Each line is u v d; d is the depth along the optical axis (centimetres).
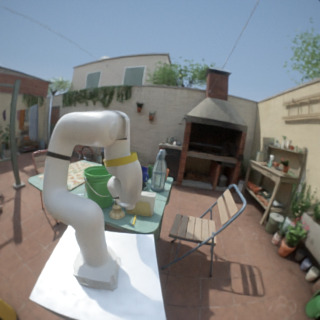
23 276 37.0
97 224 23.2
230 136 310.0
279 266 70.0
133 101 352.1
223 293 61.5
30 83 322.7
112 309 17.4
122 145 35.1
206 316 43.1
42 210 127.4
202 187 285.9
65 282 20.6
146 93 340.6
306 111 111.0
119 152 35.4
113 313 16.2
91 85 700.8
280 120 186.0
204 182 307.5
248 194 264.9
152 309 19.4
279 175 133.8
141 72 628.3
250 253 101.6
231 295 57.6
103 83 686.5
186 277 82.8
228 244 121.5
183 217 108.8
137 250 41.7
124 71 645.5
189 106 325.6
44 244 81.3
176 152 281.4
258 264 83.3
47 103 424.7
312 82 82.3
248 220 166.1
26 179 186.7
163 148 284.9
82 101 376.4
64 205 22.2
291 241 75.8
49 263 24.3
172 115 339.2
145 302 21.5
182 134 343.8
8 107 249.9
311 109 98.9
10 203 107.1
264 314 26.8
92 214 22.8
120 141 34.2
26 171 219.3
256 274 71.8
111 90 358.0
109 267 26.4
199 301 57.7
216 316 41.3
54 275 21.1
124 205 45.8
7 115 254.8
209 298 59.2
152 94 338.0
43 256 68.1
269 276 63.5
